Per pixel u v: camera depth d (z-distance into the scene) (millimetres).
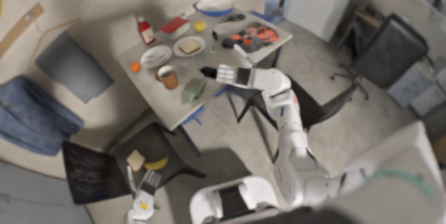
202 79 756
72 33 569
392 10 1160
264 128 1451
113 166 830
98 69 782
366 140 1340
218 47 889
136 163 880
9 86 328
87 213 1020
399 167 78
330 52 1952
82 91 771
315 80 1701
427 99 1108
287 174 365
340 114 1492
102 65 868
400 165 79
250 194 861
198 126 1478
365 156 150
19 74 395
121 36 844
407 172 66
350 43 1400
